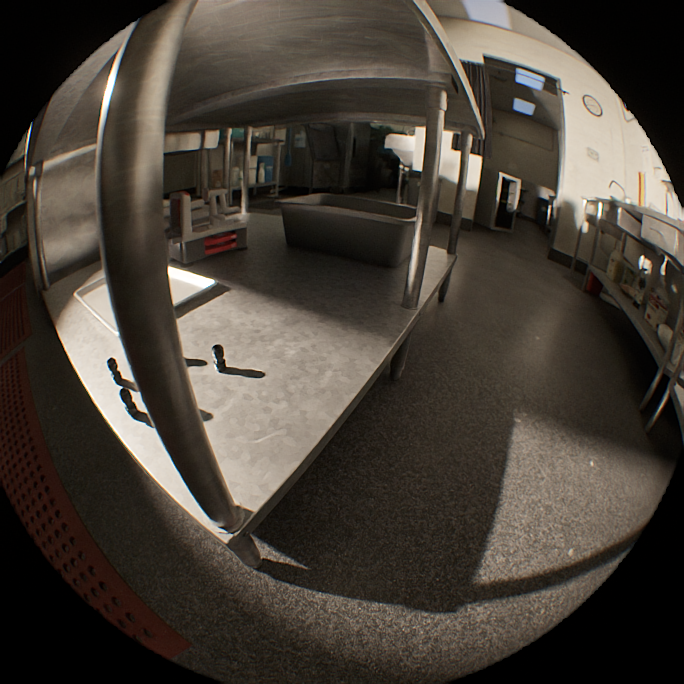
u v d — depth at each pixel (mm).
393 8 187
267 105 992
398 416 778
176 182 4638
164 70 80
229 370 520
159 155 111
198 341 585
